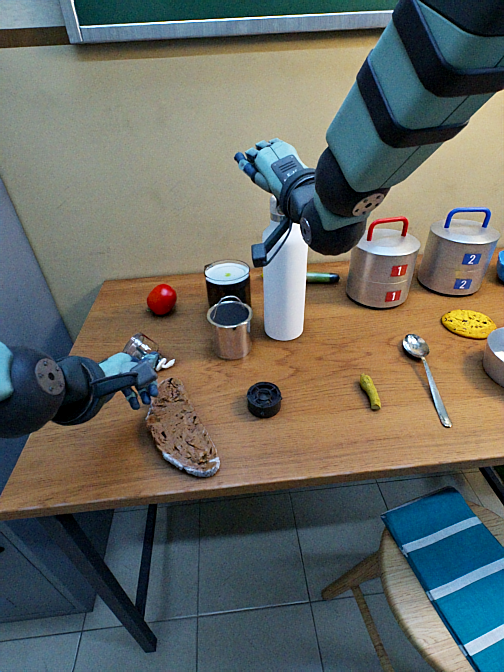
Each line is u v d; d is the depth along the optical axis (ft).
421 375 1.850
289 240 1.757
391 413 1.662
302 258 1.844
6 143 2.245
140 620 2.571
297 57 2.122
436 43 0.602
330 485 3.941
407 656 2.794
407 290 2.323
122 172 2.404
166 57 2.066
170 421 1.624
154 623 3.032
